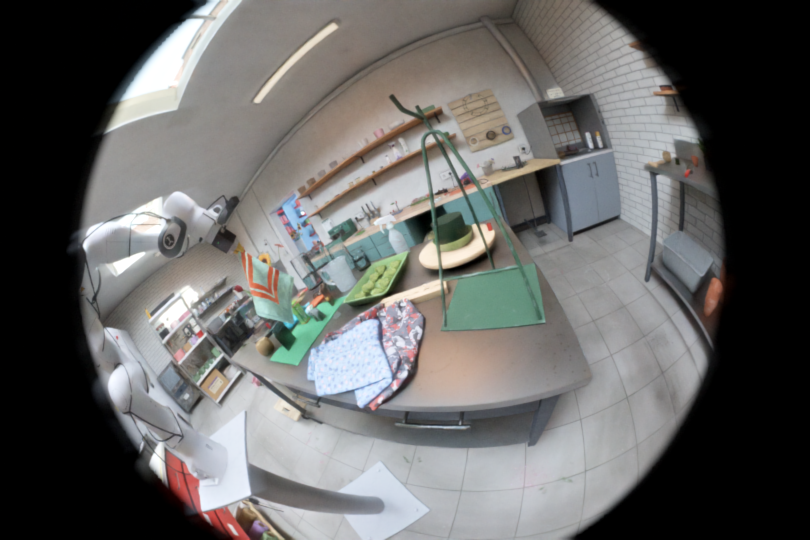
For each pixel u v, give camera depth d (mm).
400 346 381
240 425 303
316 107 2059
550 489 224
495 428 571
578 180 1299
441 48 1379
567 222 1511
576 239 1551
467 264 594
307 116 2150
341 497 358
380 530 277
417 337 402
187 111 579
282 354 610
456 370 297
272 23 392
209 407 1605
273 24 409
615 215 1261
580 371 167
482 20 903
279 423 1194
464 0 580
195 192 1755
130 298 1121
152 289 1827
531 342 263
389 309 511
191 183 1506
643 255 773
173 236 250
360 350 416
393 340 408
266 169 2808
